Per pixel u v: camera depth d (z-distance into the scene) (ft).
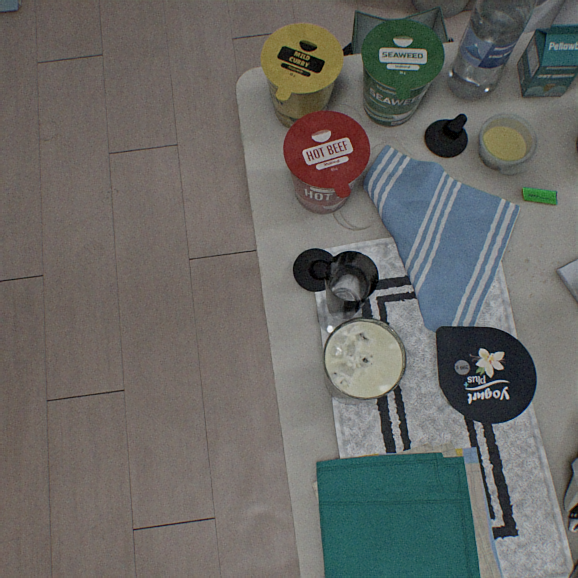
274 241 2.541
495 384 2.148
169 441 4.626
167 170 5.268
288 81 2.355
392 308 2.436
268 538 4.422
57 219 5.155
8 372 4.795
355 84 2.747
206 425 4.655
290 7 5.724
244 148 2.665
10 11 5.763
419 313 2.429
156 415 4.682
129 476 4.559
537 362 2.382
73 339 4.861
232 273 4.995
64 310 4.930
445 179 2.582
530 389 2.141
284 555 4.388
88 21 5.717
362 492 2.201
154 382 4.754
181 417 4.675
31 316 4.920
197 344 4.834
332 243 2.534
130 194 5.209
